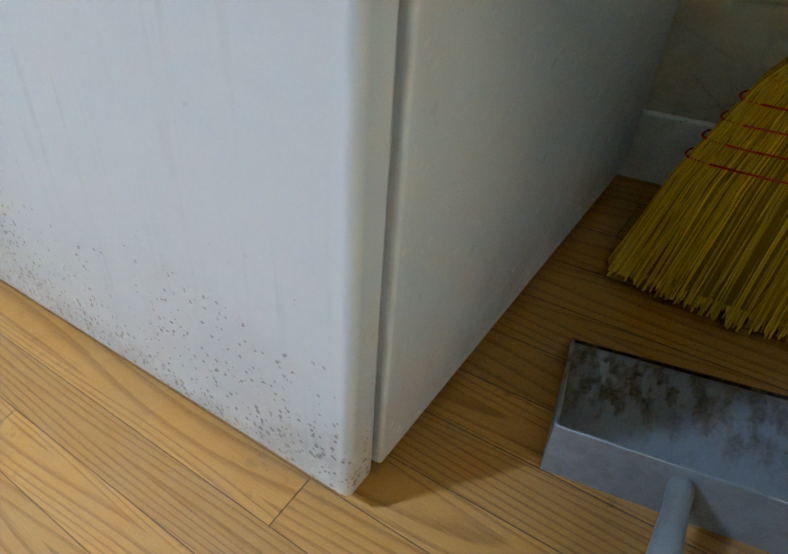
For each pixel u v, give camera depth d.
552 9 0.638
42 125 0.804
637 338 0.917
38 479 0.990
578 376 0.899
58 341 1.165
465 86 0.579
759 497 0.683
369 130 0.500
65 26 0.661
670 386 0.861
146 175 0.713
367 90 0.478
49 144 0.819
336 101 0.489
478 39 0.560
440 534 0.808
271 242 0.633
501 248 0.822
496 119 0.653
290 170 0.561
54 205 0.906
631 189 1.091
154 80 0.615
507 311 0.993
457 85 0.568
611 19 0.759
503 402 0.901
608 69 0.824
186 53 0.567
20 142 0.869
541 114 0.730
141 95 0.641
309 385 0.728
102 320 1.018
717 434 0.808
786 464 0.769
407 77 0.513
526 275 0.945
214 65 0.552
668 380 0.867
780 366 0.846
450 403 0.918
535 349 0.942
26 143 0.859
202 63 0.560
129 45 0.611
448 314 0.787
